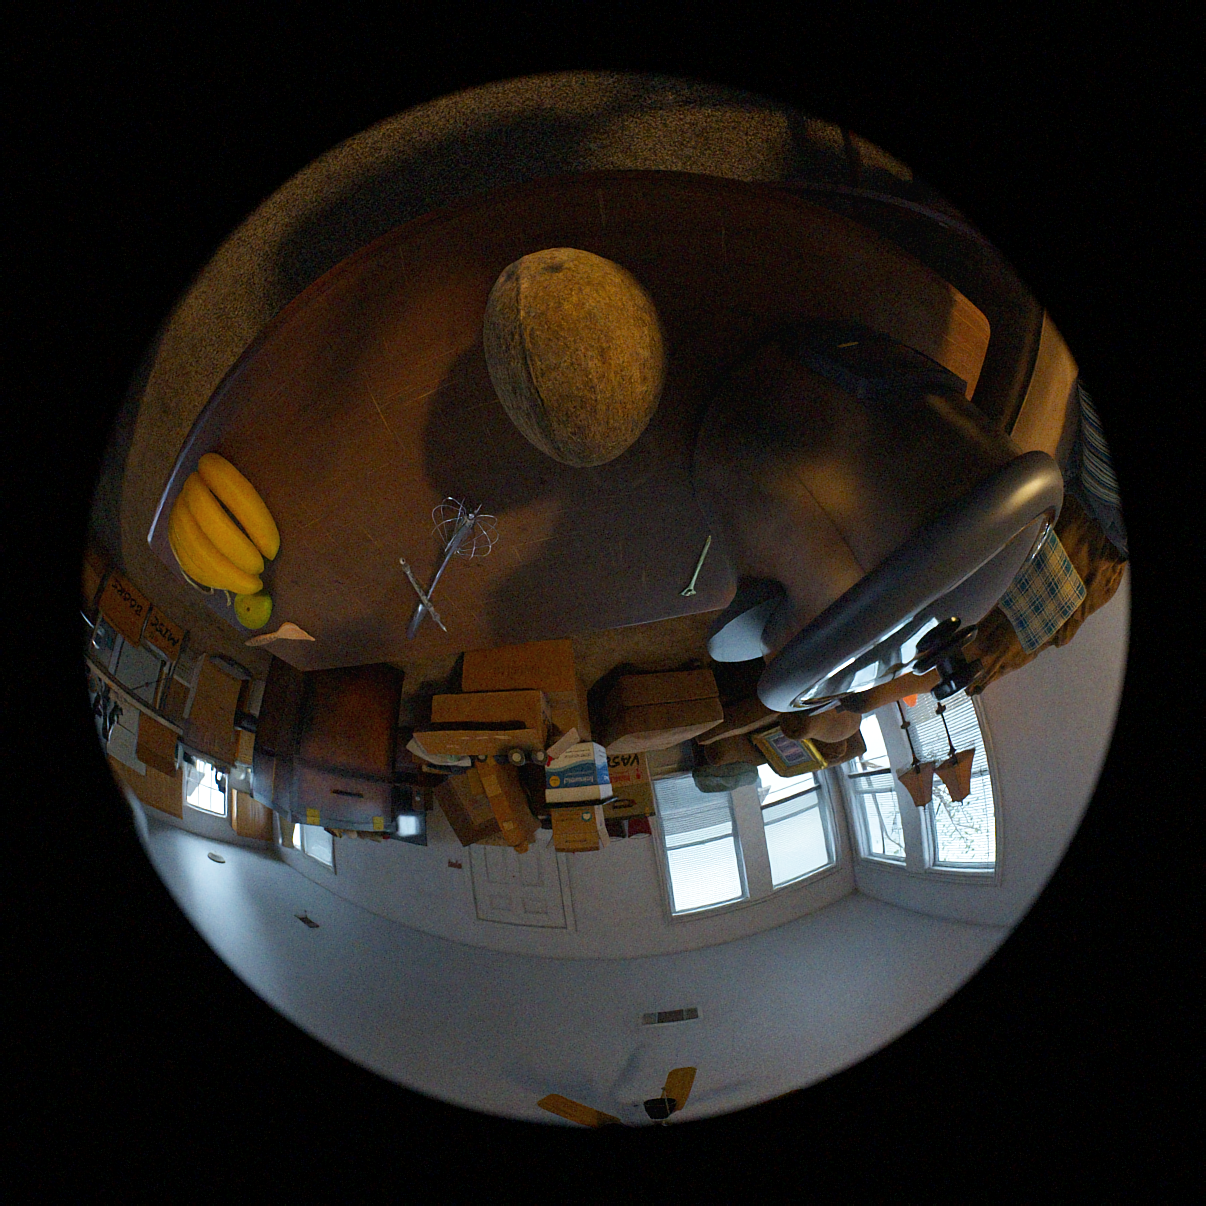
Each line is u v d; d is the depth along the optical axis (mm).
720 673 2096
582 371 107
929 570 63
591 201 81
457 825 1981
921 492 72
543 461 246
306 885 1572
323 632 406
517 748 976
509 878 2109
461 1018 530
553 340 94
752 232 93
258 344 78
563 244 107
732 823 2193
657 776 2501
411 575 316
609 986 1119
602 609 452
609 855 2185
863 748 1521
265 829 1975
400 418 185
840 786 2086
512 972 1270
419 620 372
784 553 136
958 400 62
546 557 346
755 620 156
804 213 66
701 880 1941
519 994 959
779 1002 520
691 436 240
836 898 1456
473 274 113
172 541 92
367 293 97
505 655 1275
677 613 490
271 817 2236
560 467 254
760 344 152
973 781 664
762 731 1904
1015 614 352
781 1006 475
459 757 1053
